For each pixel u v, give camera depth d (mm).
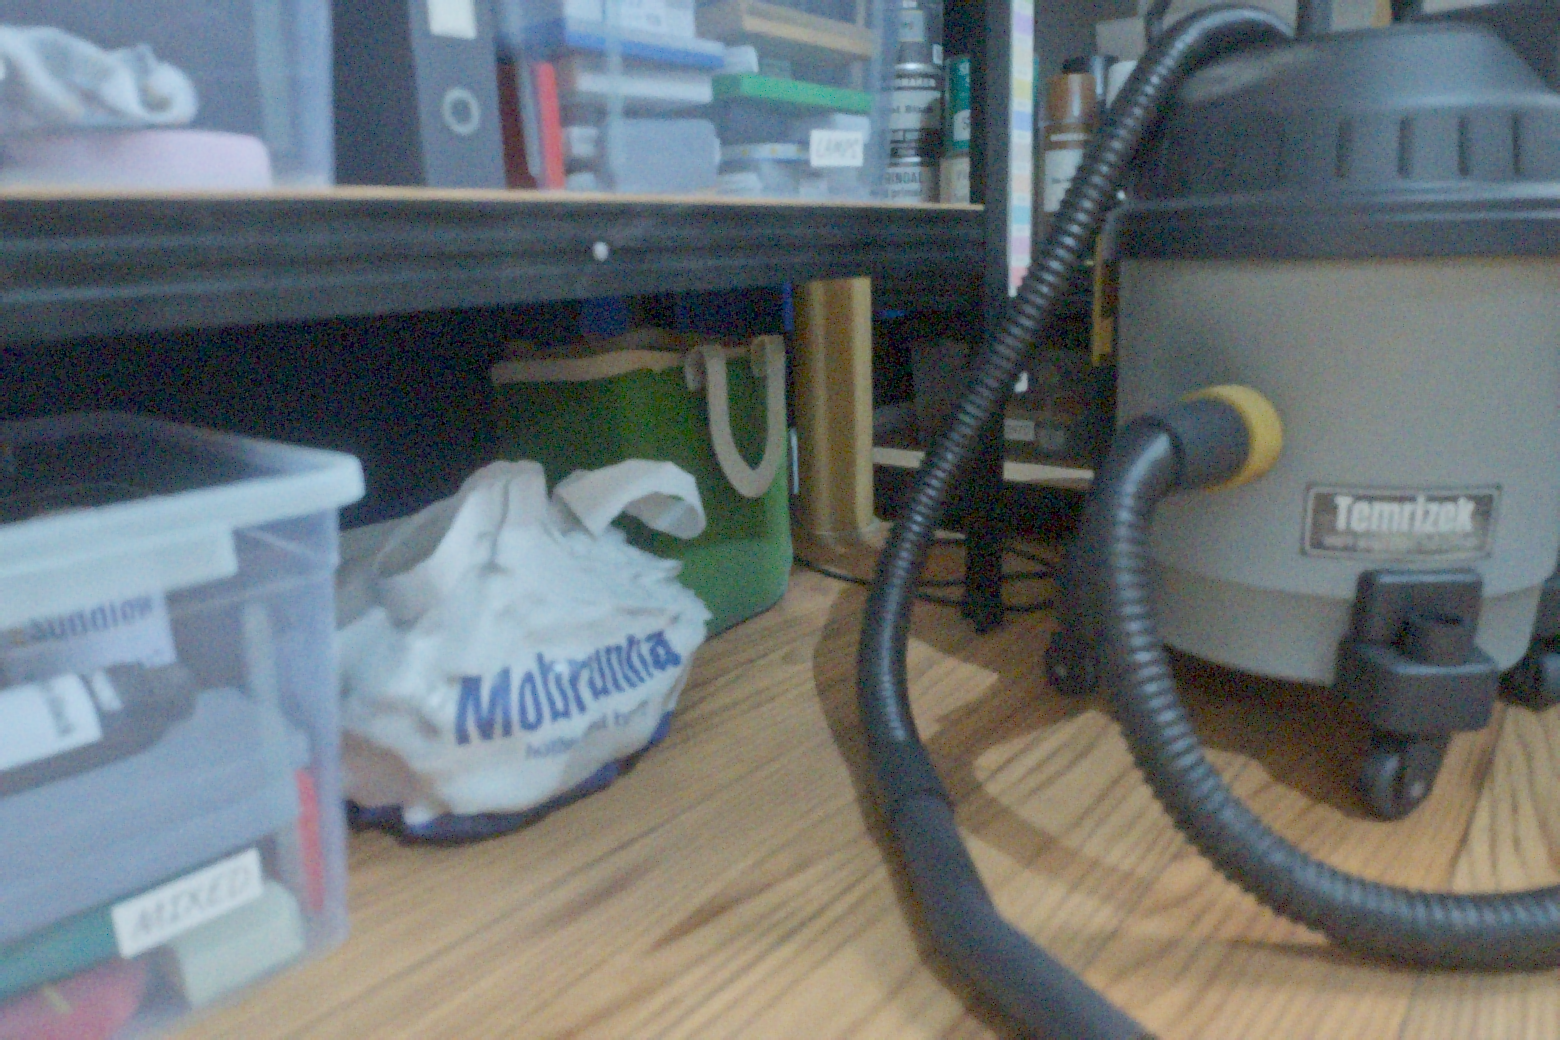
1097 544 529
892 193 1270
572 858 605
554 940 531
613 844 619
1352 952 497
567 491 729
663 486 743
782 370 944
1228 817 489
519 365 876
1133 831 612
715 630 942
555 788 625
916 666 871
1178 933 518
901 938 524
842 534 1247
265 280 419
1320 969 486
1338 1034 445
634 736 675
